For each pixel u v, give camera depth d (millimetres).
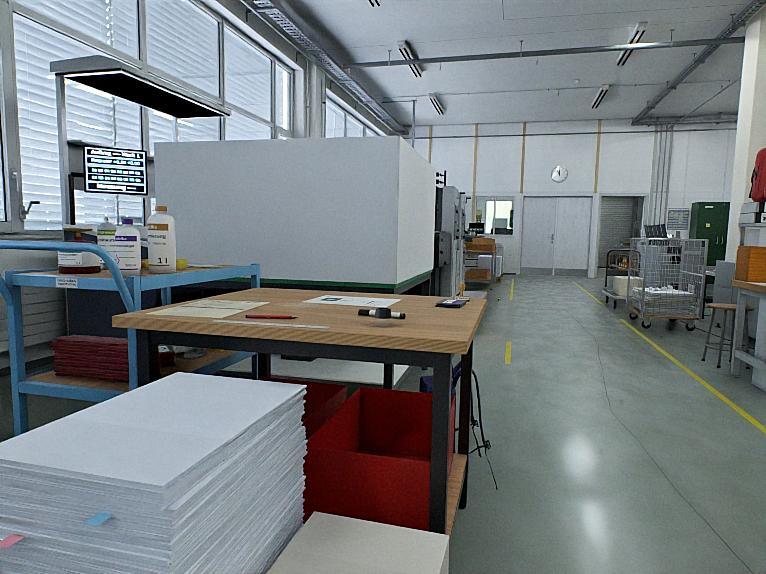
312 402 1958
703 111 11833
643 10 6676
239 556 914
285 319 1358
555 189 13220
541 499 1999
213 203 2790
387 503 1319
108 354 1697
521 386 3505
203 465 795
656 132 12481
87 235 3420
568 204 13258
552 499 2000
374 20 7154
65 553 760
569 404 3146
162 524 724
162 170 2847
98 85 3562
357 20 7165
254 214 2737
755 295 3564
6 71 3574
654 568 1593
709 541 1742
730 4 6458
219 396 1091
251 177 2720
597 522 1845
